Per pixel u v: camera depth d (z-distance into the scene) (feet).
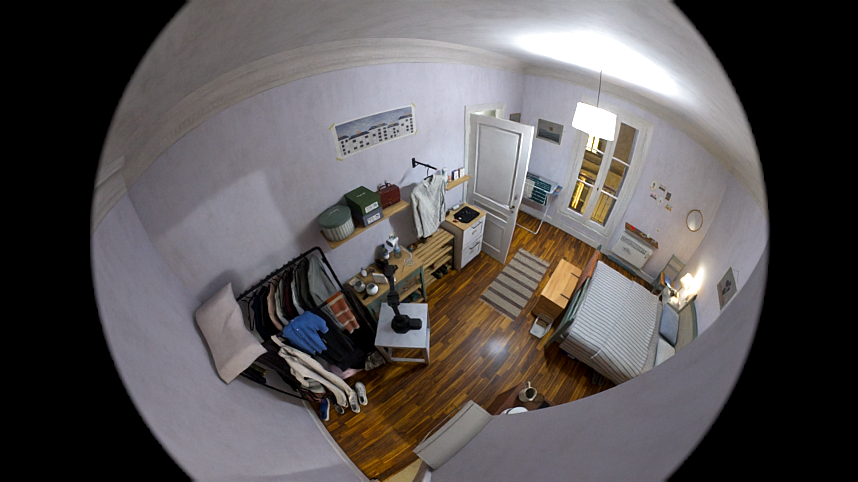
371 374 7.010
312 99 3.775
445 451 1.582
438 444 1.659
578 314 6.502
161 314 1.452
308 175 4.719
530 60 6.307
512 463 0.580
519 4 1.307
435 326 8.559
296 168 4.392
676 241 6.153
